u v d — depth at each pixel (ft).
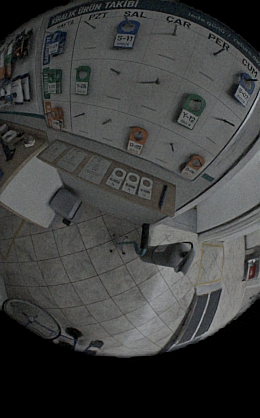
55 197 2.798
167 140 1.162
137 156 1.484
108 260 2.943
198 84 0.586
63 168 1.437
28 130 1.840
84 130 1.437
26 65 0.598
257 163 1.779
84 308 1.478
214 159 1.051
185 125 0.896
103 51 0.572
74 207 2.799
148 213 2.858
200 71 0.478
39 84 0.975
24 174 1.574
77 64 0.709
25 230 2.657
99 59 0.652
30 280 1.499
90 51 0.574
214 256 3.263
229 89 0.441
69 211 2.672
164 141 1.186
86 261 2.751
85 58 0.647
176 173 1.455
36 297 1.089
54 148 1.644
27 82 0.786
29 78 0.822
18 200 1.516
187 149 1.139
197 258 3.251
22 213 1.674
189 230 4.160
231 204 2.735
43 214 2.565
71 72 0.794
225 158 1.017
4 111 1.594
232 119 0.631
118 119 1.170
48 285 1.698
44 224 2.695
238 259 2.855
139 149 1.320
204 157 1.109
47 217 2.814
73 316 1.066
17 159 1.441
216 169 1.194
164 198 1.497
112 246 3.297
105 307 1.679
